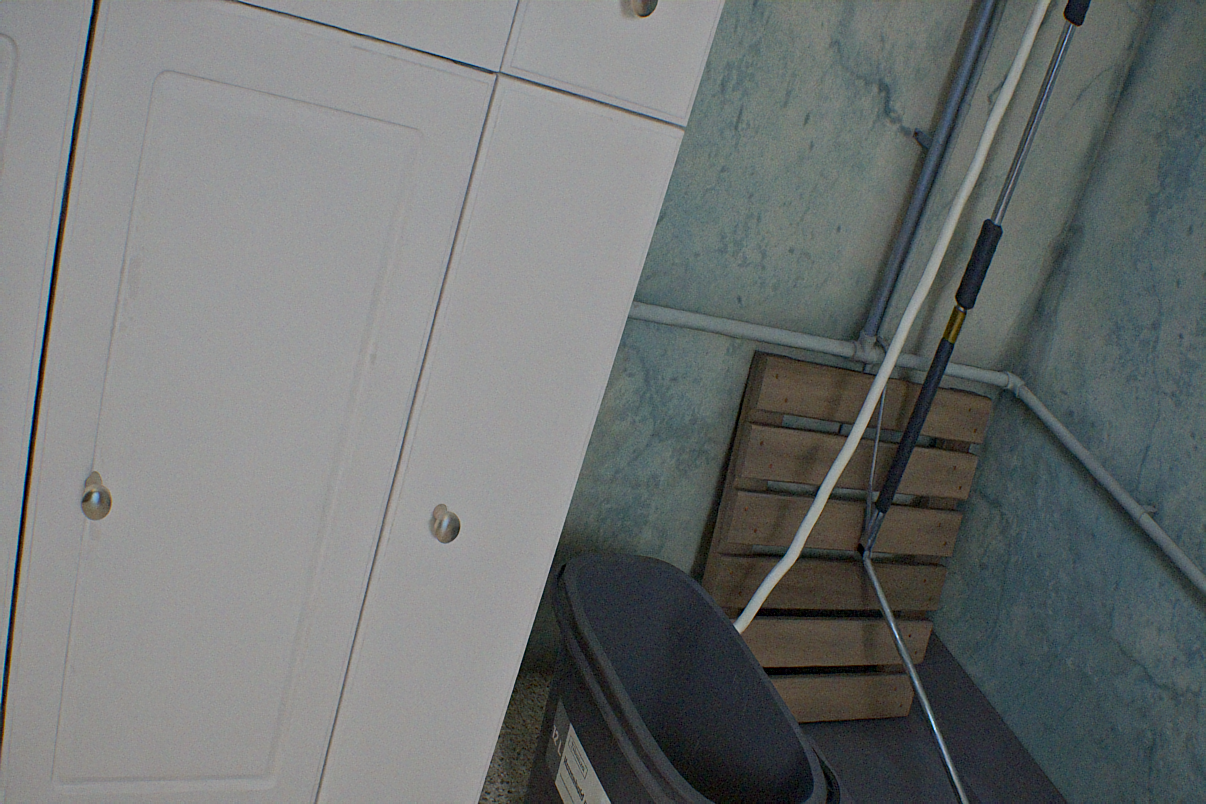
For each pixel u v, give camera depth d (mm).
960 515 1816
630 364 1477
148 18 732
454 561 1030
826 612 1849
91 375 812
